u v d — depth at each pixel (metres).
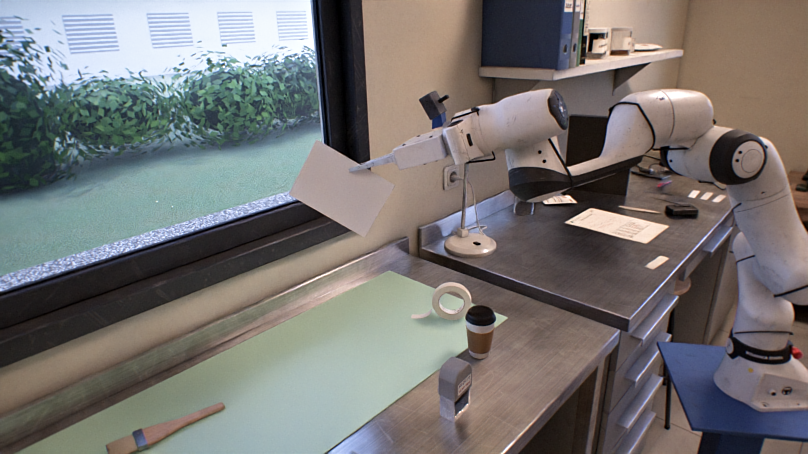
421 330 1.252
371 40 1.380
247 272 1.261
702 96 0.967
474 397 1.027
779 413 1.156
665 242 1.700
